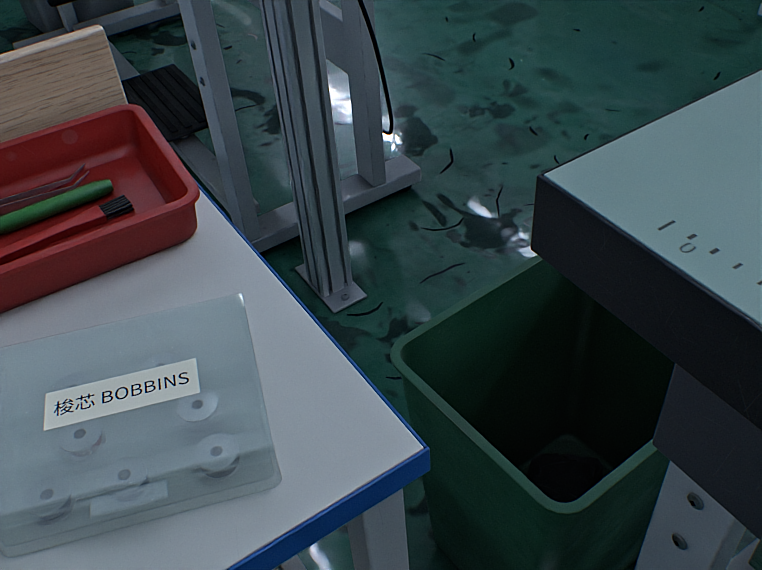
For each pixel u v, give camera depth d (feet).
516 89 6.023
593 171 1.053
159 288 1.526
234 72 6.507
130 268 1.574
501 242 4.749
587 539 2.472
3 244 1.636
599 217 0.986
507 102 5.896
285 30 3.386
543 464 3.263
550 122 5.662
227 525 1.146
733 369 0.894
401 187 5.080
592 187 1.028
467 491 2.667
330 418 1.274
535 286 2.936
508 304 2.884
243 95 6.224
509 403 3.249
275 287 1.507
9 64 1.781
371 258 4.720
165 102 5.531
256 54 6.713
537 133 5.562
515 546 2.558
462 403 3.024
